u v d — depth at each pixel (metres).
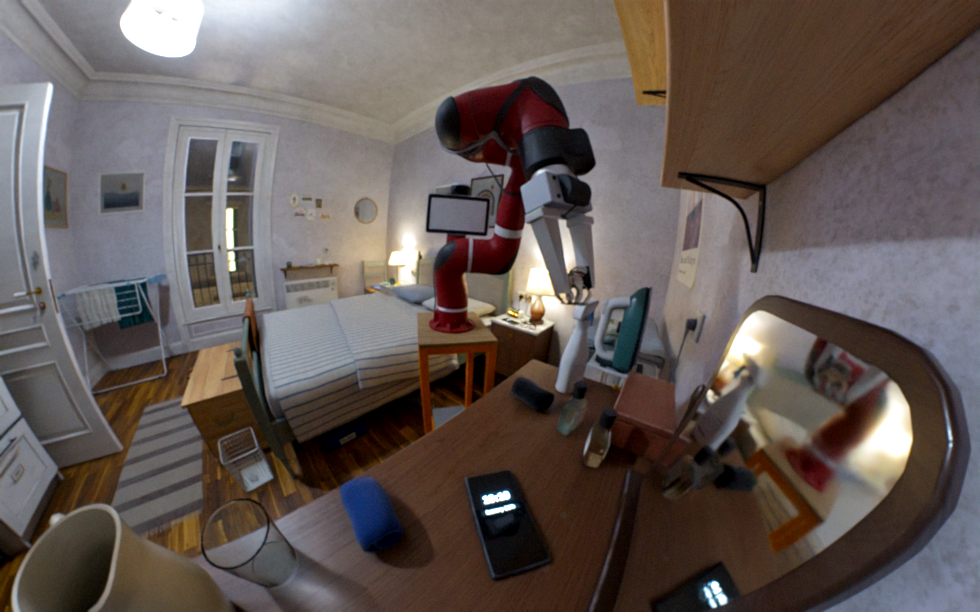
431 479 0.279
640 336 0.611
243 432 0.730
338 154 2.373
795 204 0.145
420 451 0.328
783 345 0.094
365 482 0.212
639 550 0.136
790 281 0.159
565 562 0.171
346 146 2.421
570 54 1.238
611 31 0.917
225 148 1.208
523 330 1.729
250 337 1.129
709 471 0.121
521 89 0.250
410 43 1.163
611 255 1.630
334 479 0.842
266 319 1.343
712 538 0.073
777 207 0.186
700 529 0.088
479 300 2.341
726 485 0.093
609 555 0.164
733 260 0.353
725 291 0.380
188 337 1.249
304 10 0.558
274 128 1.568
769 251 0.212
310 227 2.377
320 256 2.590
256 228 1.811
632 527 0.194
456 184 0.836
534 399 0.451
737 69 0.074
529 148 0.270
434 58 1.387
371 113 2.242
